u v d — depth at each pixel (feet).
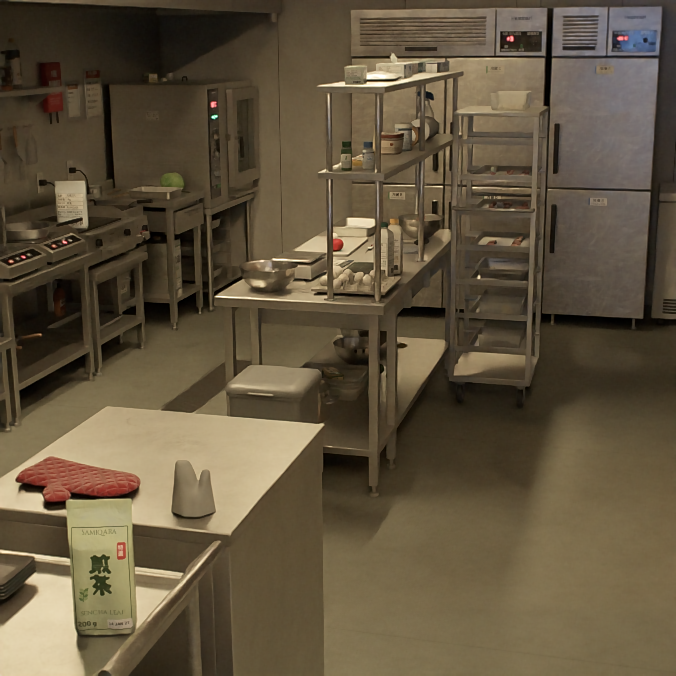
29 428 17.936
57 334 20.972
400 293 15.297
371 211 24.103
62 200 20.495
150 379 20.444
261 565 8.153
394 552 13.544
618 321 24.260
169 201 23.126
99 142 24.639
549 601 12.341
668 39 24.179
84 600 6.123
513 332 19.627
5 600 6.590
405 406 16.758
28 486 8.263
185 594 6.168
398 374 18.334
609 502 14.927
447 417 18.290
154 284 24.164
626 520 14.372
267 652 8.416
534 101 22.650
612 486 15.452
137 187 24.012
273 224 27.589
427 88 23.149
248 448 8.989
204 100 24.193
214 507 7.775
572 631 11.717
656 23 21.687
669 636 11.600
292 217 27.415
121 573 6.098
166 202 23.139
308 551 9.322
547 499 15.042
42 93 20.968
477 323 24.191
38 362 19.178
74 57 23.355
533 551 13.537
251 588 7.968
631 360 21.372
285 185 27.262
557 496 15.137
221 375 20.656
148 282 24.190
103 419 9.696
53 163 22.806
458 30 22.700
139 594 6.651
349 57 26.090
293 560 8.922
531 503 14.919
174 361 21.560
